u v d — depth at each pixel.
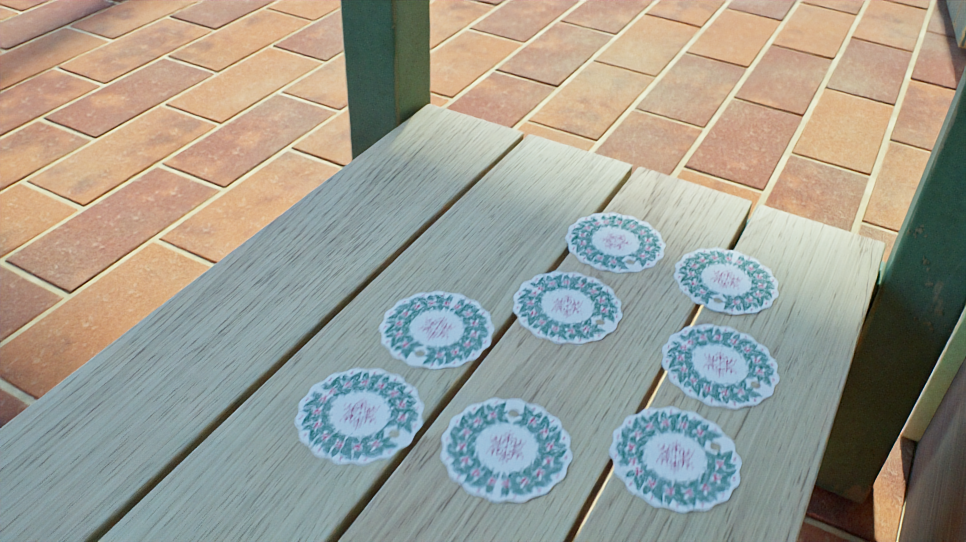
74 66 1.283
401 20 0.669
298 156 1.099
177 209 0.997
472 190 0.636
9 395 0.761
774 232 0.607
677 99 1.261
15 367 0.789
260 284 0.543
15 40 1.353
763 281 0.561
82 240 0.945
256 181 1.050
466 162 0.667
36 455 0.430
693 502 0.422
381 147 0.680
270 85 1.252
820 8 1.577
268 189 1.036
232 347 0.497
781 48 1.422
